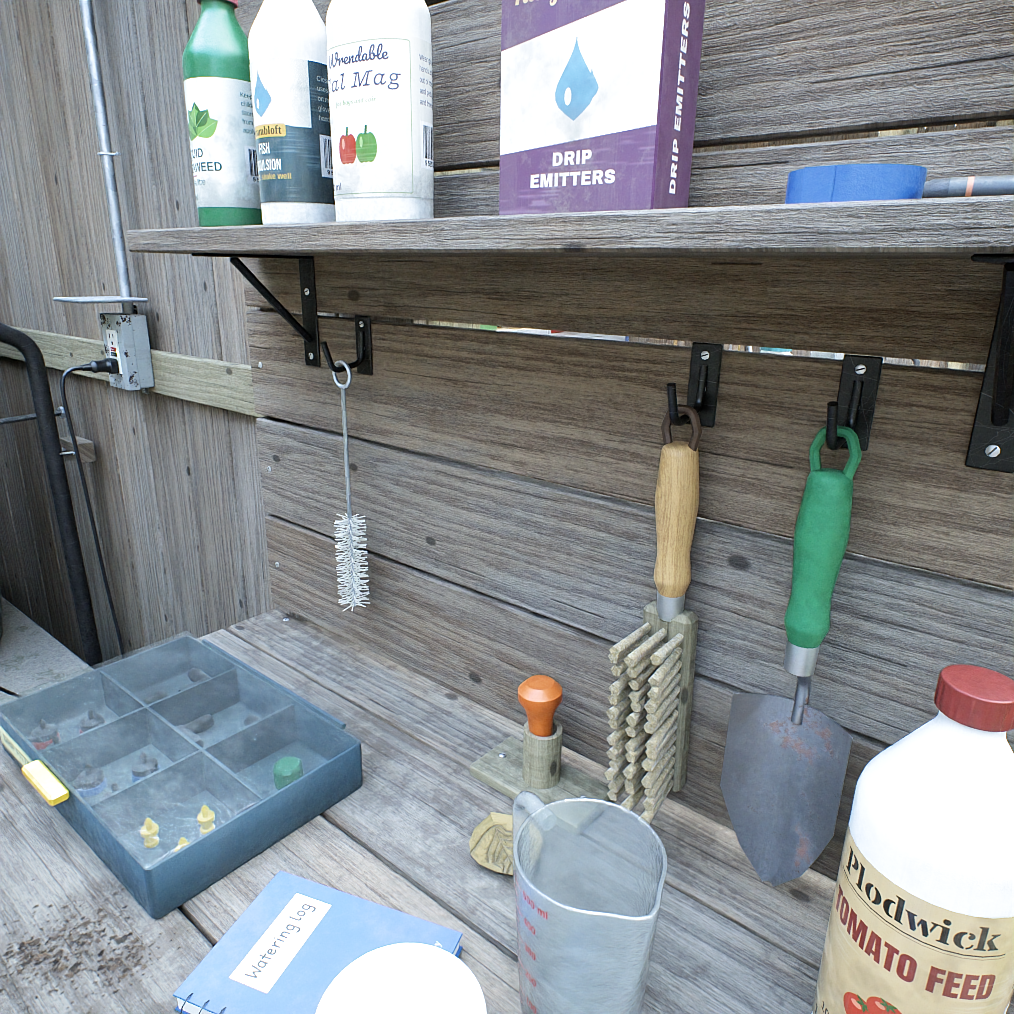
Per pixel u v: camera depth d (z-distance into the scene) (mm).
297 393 816
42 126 1327
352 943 484
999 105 373
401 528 754
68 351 1433
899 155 406
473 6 558
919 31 387
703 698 568
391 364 707
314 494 840
